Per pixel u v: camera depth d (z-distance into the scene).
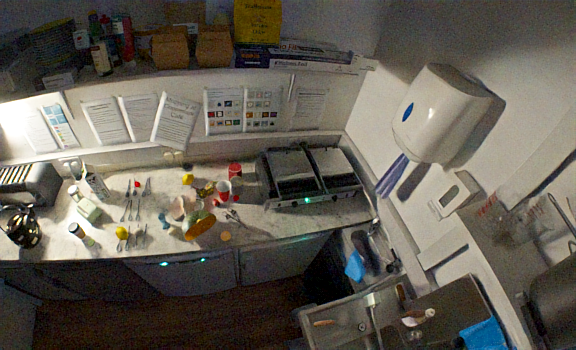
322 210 1.276
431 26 0.734
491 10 0.481
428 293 0.815
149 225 1.037
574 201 0.339
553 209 0.399
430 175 0.876
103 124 0.988
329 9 0.891
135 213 1.064
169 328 1.385
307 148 1.364
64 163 0.999
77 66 0.626
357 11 0.919
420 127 0.668
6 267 0.709
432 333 0.758
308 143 1.452
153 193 1.169
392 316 0.906
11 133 0.777
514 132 0.510
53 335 1.051
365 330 0.855
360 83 1.256
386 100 1.091
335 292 1.794
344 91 1.275
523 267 0.392
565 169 0.364
